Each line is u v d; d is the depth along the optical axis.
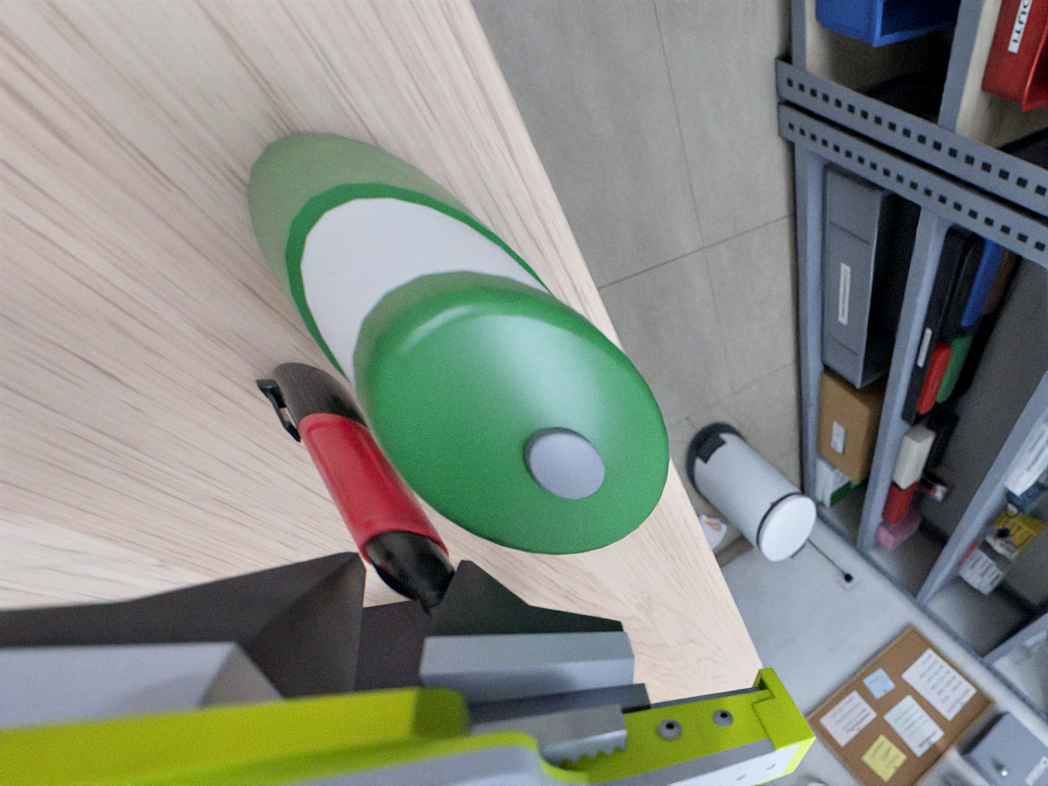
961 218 0.628
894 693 1.419
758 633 1.515
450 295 0.068
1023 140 0.694
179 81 0.083
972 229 0.626
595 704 0.083
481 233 0.099
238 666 0.055
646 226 0.736
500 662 0.071
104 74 0.078
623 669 0.087
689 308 0.889
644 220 0.728
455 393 0.076
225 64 0.084
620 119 0.621
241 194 0.095
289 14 0.085
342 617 0.085
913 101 0.817
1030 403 0.730
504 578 0.218
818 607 1.567
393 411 0.073
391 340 0.067
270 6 0.083
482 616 0.081
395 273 0.074
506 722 0.064
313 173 0.085
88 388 0.100
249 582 0.071
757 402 1.217
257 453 0.126
